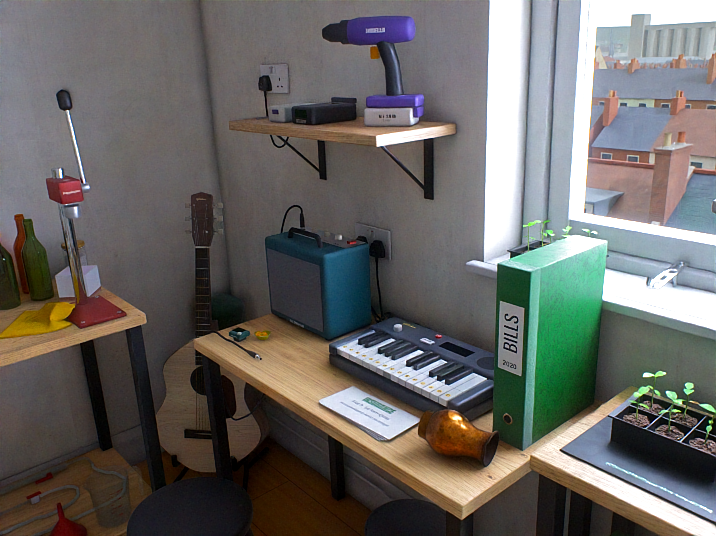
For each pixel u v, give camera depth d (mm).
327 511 2213
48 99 2057
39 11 1988
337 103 1701
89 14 2081
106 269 2297
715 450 1044
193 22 2309
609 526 1495
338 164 1931
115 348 2382
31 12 1974
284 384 1531
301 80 1970
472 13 1447
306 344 1736
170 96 2313
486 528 1815
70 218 1809
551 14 1468
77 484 2183
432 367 1457
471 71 1487
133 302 2389
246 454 2261
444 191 1636
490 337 1635
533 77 1539
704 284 1351
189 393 2280
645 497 1012
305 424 2446
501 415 1260
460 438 1191
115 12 2131
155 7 2212
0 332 1746
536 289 1150
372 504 2194
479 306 1638
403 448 1266
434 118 1604
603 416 1234
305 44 1916
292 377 1562
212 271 2577
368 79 1749
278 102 2088
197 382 2271
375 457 1261
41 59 2020
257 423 2246
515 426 1239
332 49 1830
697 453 1040
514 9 1464
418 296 1802
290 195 2161
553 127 1549
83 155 2163
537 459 1120
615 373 1388
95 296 1941
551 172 1583
